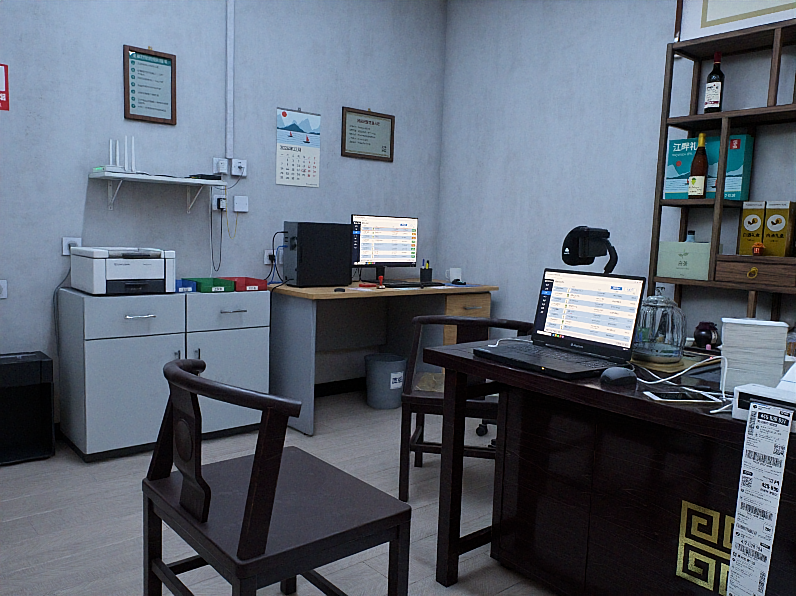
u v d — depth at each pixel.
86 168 3.173
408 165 4.489
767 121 3.007
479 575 2.086
